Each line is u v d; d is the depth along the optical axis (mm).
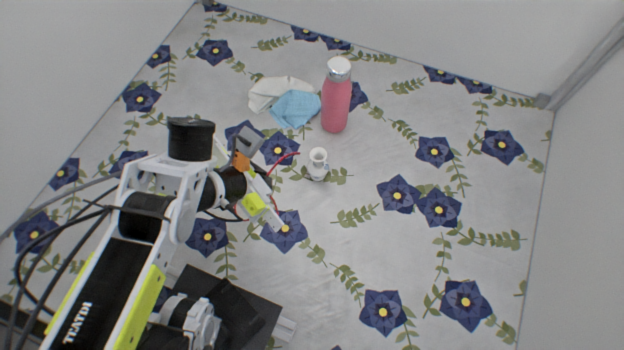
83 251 837
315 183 910
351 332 761
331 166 931
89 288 362
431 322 768
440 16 926
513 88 1023
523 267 818
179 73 1066
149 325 524
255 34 1133
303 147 955
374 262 824
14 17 709
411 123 987
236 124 988
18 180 838
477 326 765
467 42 958
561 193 803
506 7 842
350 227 860
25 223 867
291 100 970
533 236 849
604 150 702
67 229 860
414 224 863
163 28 1105
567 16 806
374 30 1043
